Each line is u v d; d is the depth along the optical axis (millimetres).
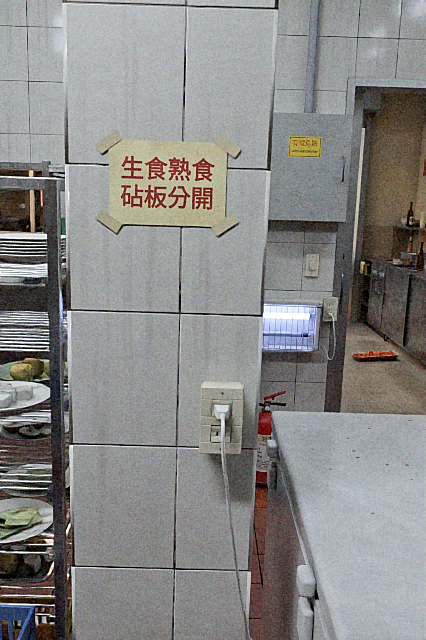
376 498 1255
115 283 1051
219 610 1177
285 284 3168
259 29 971
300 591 1022
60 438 1309
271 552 1664
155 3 963
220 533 1145
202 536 1146
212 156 1008
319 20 2916
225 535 1146
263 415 3065
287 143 2923
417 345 5552
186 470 1120
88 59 979
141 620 1181
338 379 3443
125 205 1023
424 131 7132
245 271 1047
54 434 1307
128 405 1095
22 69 2958
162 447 1111
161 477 1122
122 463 1117
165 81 986
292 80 2970
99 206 1025
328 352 3243
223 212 1026
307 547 1116
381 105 7135
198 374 1083
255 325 1066
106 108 994
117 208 1024
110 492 1128
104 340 1071
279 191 2968
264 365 3254
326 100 2988
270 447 1575
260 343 1072
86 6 964
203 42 974
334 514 1185
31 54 2945
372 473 1372
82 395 1091
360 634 857
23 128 3013
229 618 1181
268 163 1012
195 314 1063
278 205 2981
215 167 1011
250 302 1058
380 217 7391
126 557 1155
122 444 1110
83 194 1021
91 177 1016
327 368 3256
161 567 1159
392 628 869
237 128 1000
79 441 1108
